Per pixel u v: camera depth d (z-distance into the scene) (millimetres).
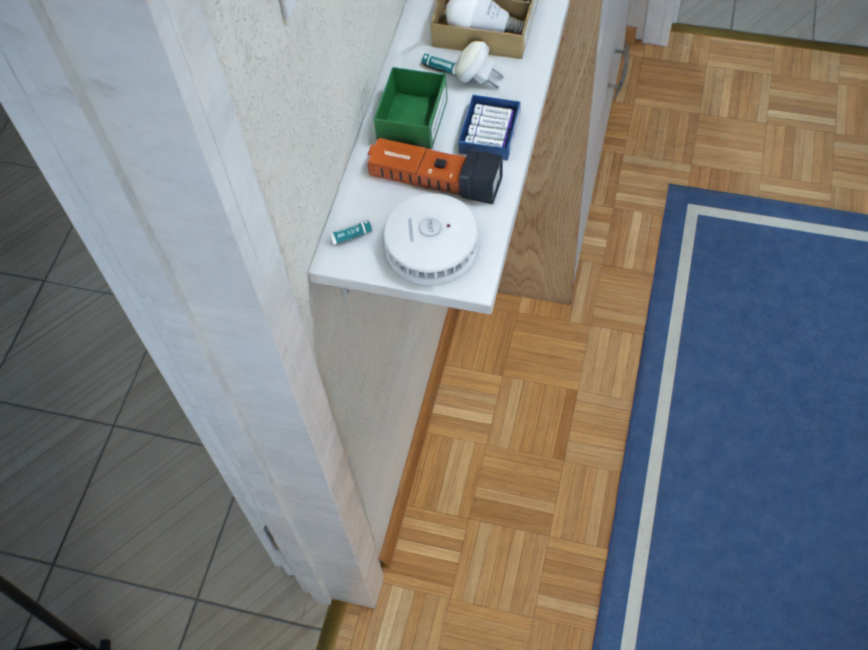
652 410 2128
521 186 1254
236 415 1278
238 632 1950
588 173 2032
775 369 2160
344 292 1368
